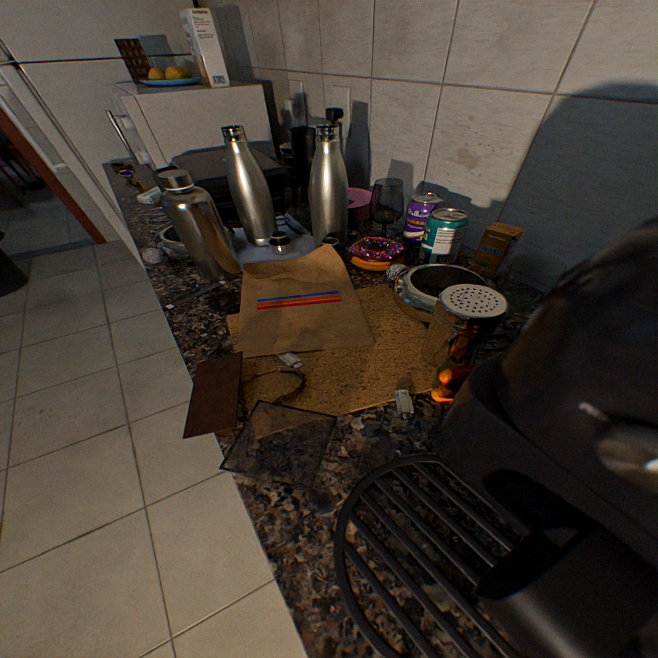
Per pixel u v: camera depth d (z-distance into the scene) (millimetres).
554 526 213
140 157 929
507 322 486
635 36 330
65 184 2117
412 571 264
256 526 292
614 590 155
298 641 808
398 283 488
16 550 974
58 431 1273
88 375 1487
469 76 487
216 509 1042
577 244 478
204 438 1231
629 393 122
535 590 158
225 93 868
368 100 684
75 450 1211
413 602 249
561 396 152
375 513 283
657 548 151
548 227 501
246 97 895
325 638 236
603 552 165
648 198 385
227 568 924
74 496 1086
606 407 133
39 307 1892
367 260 569
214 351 459
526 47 410
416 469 326
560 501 193
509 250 496
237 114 916
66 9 973
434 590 254
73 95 1113
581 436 152
